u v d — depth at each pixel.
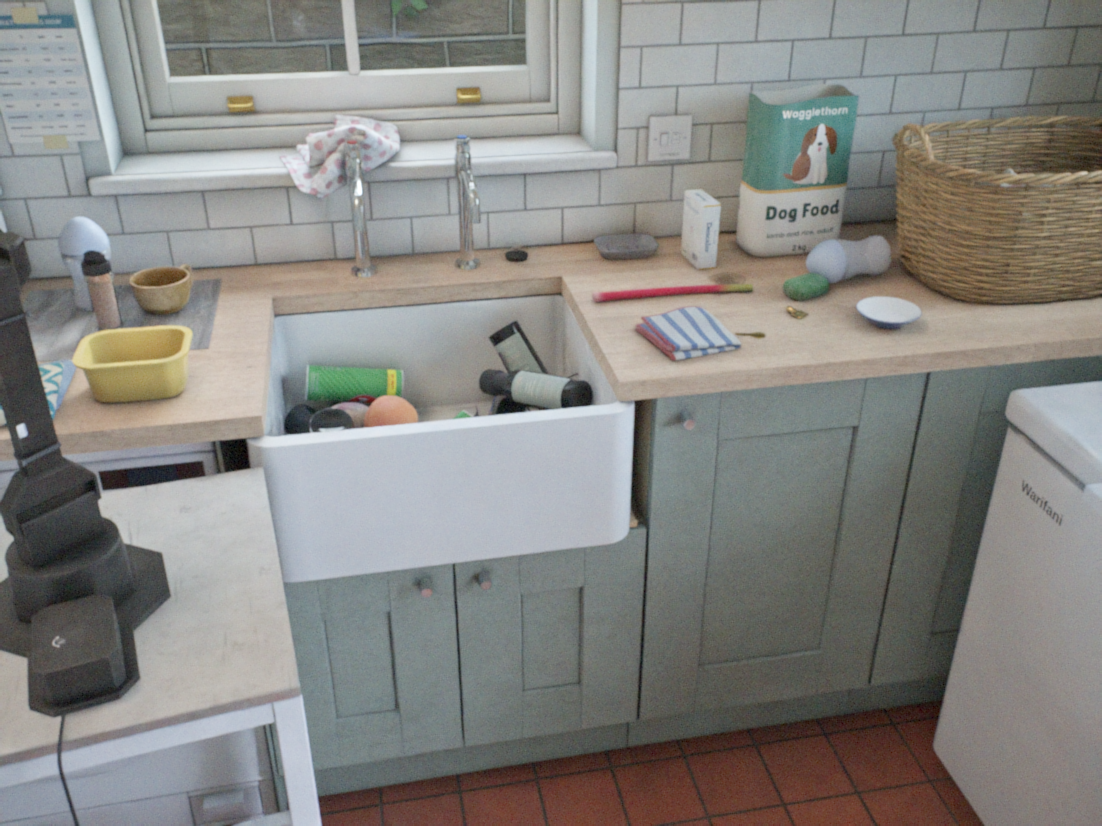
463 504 1.667
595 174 2.114
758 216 2.063
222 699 1.148
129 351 1.650
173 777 1.918
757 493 1.858
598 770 2.135
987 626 1.894
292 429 1.944
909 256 1.997
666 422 1.739
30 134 1.875
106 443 1.525
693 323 1.778
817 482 1.873
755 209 2.060
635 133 2.091
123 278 2.006
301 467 1.578
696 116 2.099
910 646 2.110
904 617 2.067
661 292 1.929
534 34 2.126
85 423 1.530
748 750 2.180
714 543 1.893
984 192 1.783
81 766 1.124
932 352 1.740
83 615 1.187
